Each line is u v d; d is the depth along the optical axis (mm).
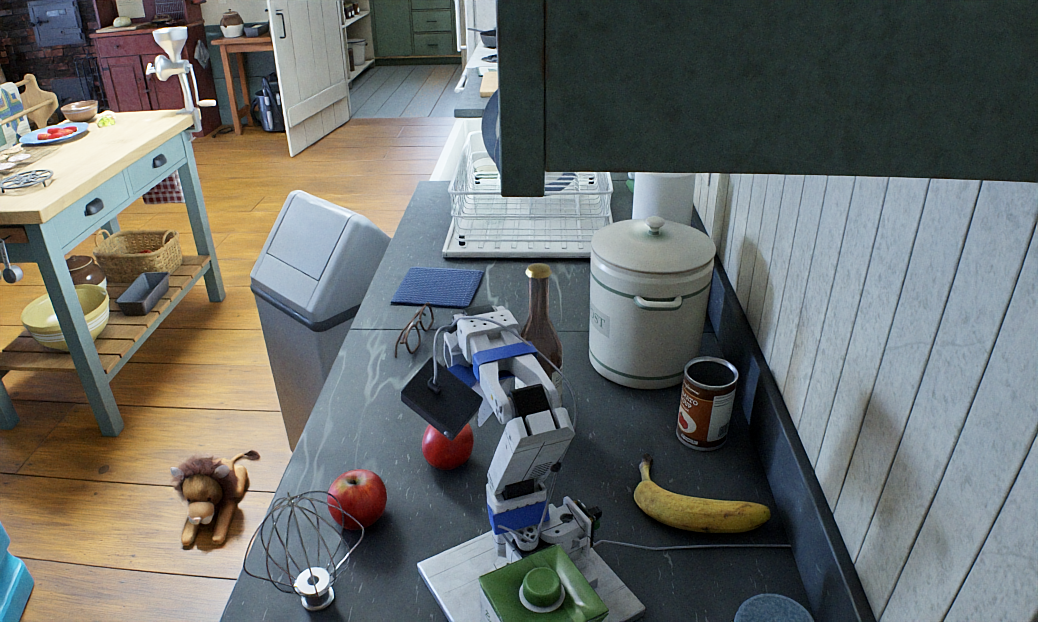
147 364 2741
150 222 4041
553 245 1436
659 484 857
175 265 2915
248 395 2558
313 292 1776
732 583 724
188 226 3967
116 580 1816
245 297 3211
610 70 288
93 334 2363
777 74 284
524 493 674
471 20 4158
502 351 637
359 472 803
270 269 1901
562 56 286
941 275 489
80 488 2126
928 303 507
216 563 1880
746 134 298
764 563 744
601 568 731
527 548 670
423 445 870
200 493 1926
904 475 537
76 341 2150
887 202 575
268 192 4411
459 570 733
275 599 716
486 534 776
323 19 5195
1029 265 387
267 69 5665
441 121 5748
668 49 282
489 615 491
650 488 811
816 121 293
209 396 2553
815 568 683
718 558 754
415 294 1275
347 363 1099
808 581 700
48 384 2622
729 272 1115
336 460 906
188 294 3249
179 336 2924
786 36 276
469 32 4194
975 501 436
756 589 715
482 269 1371
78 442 2321
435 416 657
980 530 427
